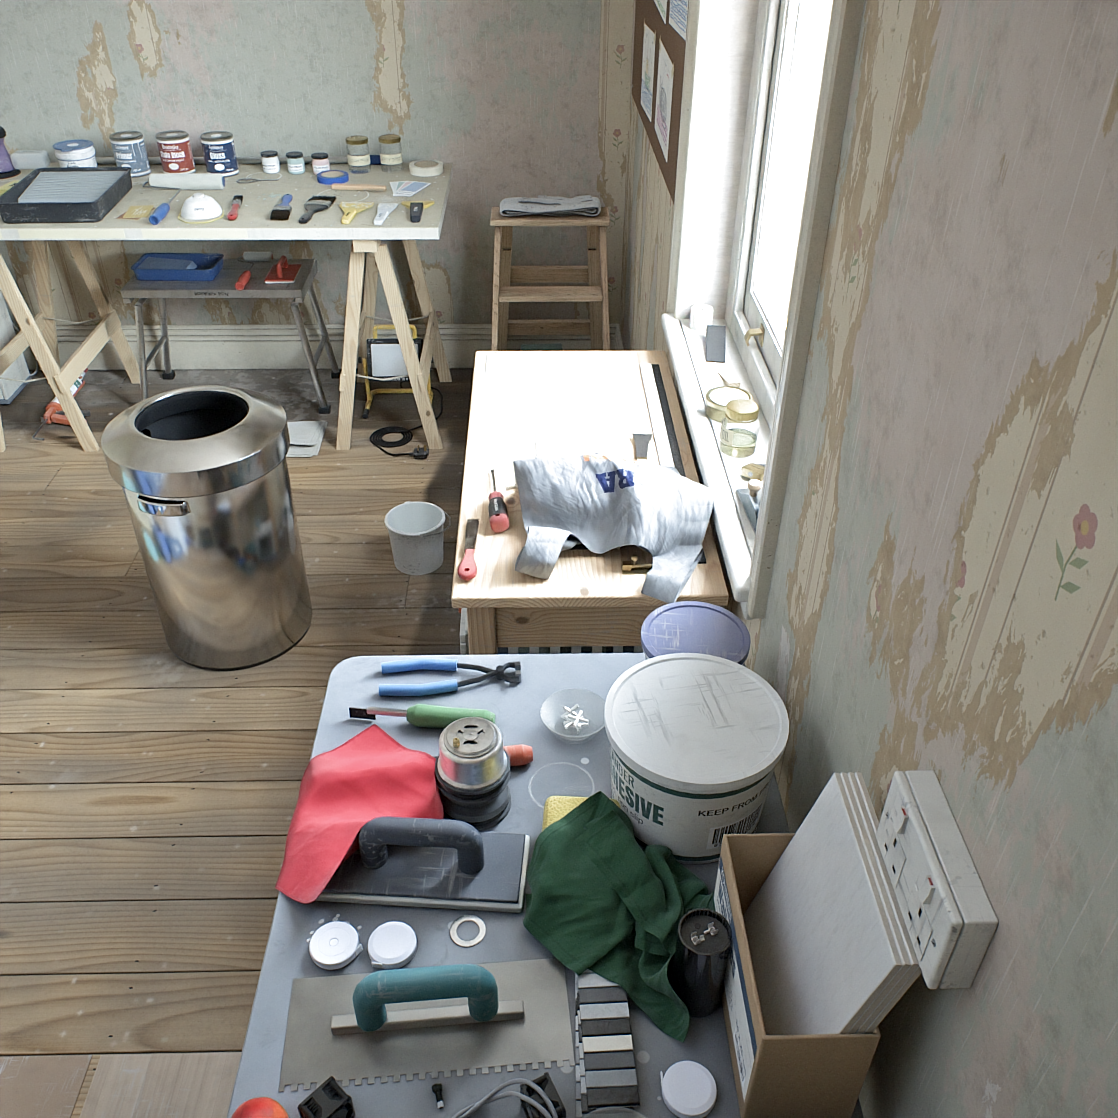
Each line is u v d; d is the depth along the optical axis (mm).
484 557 1680
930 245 858
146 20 3297
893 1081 966
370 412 3727
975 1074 784
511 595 1598
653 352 2332
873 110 998
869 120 1010
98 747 2376
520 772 1301
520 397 2141
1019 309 702
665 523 1647
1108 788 598
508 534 1734
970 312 781
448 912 1133
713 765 1106
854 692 1073
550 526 1711
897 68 931
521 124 3511
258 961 1934
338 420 3437
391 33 3335
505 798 1236
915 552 898
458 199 3656
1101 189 600
